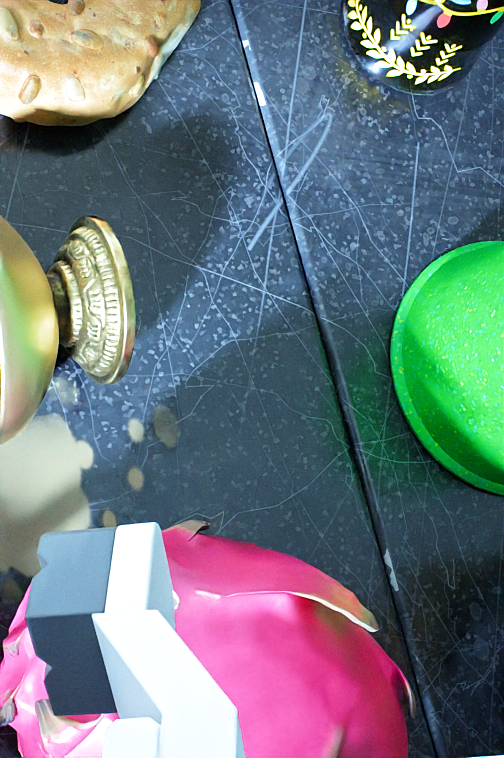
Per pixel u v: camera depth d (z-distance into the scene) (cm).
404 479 41.7
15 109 38.9
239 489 39.9
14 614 37.0
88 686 16.6
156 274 40.6
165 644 15.2
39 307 34.4
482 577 41.8
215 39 43.0
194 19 42.9
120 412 39.3
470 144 45.2
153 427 39.5
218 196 41.8
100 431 38.9
